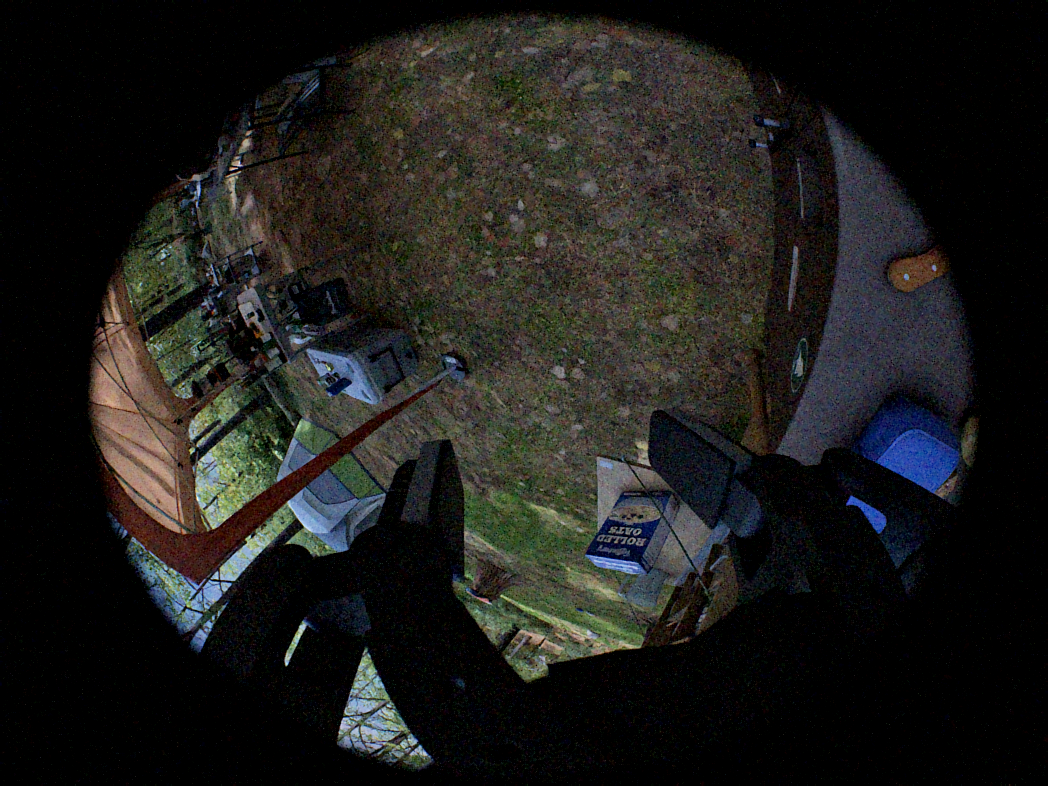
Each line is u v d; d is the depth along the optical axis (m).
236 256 3.444
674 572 0.965
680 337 1.164
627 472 0.731
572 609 6.048
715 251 0.876
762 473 0.051
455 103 0.835
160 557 0.507
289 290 1.405
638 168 0.803
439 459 0.072
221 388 2.667
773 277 0.681
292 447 6.630
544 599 6.595
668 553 0.892
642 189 0.854
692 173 0.728
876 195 0.100
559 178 0.958
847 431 0.249
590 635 7.890
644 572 0.577
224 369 1.589
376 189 1.362
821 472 0.051
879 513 0.196
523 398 1.900
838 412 0.247
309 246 2.061
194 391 1.403
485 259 1.382
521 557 4.450
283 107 0.779
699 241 0.885
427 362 2.186
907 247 0.107
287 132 0.987
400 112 0.935
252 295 1.244
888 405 0.191
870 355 0.193
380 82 0.791
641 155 0.762
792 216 0.390
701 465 0.069
